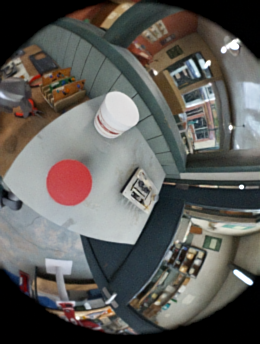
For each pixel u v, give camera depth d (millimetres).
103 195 210
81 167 106
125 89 220
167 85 248
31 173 93
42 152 111
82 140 175
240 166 164
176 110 339
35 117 140
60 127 136
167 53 1124
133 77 169
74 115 156
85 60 136
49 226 568
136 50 707
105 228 203
